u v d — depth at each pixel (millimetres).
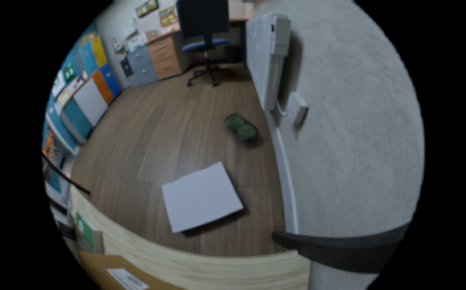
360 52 58
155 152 673
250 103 882
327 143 225
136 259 154
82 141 855
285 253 185
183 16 421
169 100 1019
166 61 1179
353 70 97
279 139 552
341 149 176
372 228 58
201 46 755
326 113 216
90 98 794
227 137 702
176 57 1161
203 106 894
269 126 714
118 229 197
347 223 125
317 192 258
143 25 789
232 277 159
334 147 199
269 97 456
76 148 769
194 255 192
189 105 922
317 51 174
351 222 115
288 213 408
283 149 519
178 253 191
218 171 507
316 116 260
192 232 424
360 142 123
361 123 115
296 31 214
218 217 401
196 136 721
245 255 362
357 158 131
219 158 626
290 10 166
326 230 184
